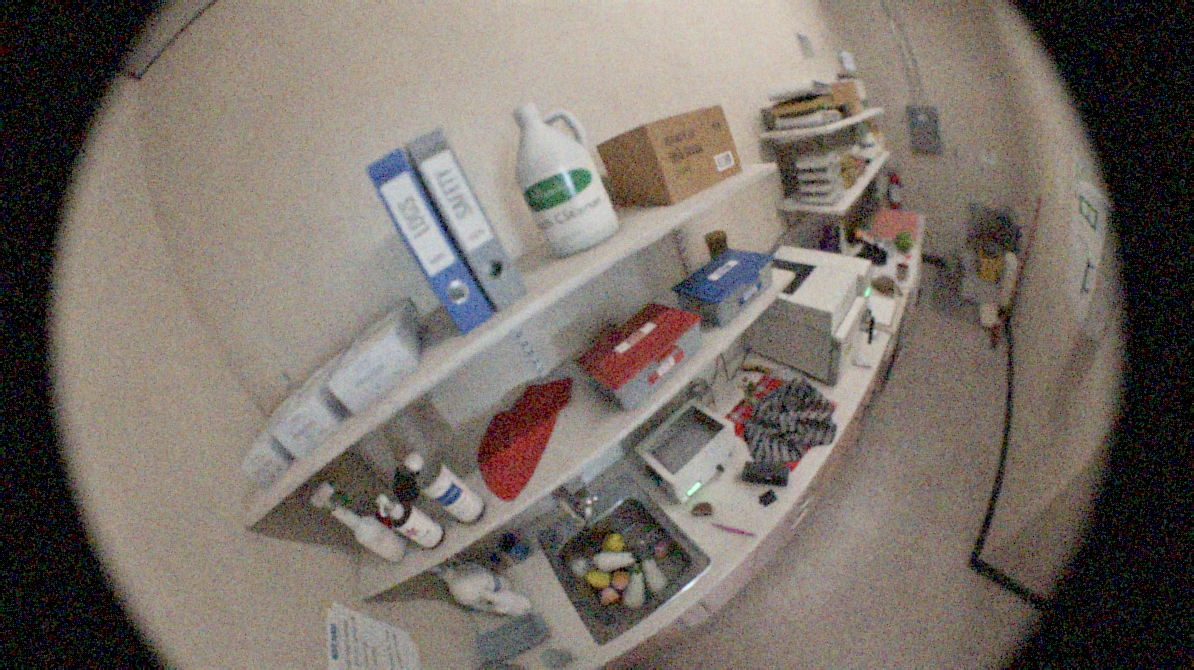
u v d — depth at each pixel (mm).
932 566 554
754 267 741
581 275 475
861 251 1346
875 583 725
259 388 508
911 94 1203
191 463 215
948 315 1492
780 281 785
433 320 643
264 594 210
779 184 1206
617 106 762
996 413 738
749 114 1006
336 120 452
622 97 759
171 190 216
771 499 752
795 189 1286
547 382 868
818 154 950
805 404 904
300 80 354
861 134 1209
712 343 713
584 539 960
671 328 677
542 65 631
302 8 243
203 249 340
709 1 749
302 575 338
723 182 623
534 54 609
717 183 634
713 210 1042
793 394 987
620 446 1123
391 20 403
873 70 1389
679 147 564
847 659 499
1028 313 553
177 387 244
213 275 376
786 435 860
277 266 482
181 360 276
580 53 658
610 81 726
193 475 207
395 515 468
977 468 677
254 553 257
